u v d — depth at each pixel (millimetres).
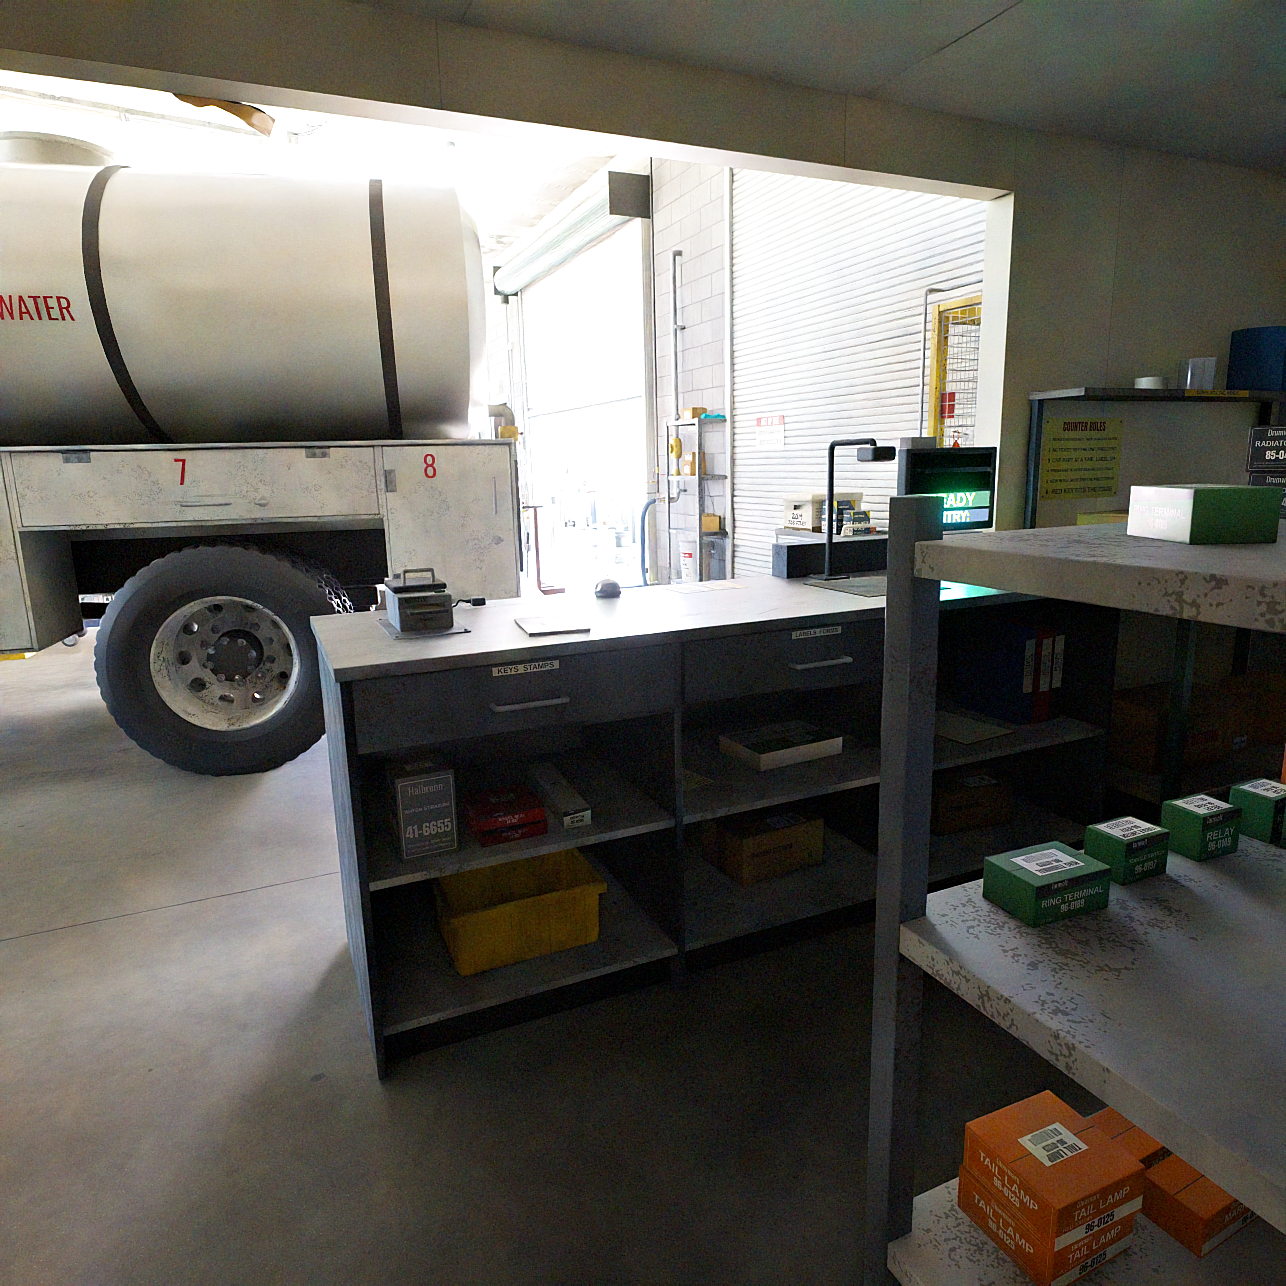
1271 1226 948
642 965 2232
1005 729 2748
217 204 3629
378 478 3809
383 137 8703
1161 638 3647
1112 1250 909
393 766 1973
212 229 3562
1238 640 3808
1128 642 3564
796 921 2423
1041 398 3036
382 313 3749
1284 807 1016
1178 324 3361
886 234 5685
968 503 2954
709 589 2635
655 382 9002
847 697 2737
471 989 2054
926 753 837
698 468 7660
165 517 3624
